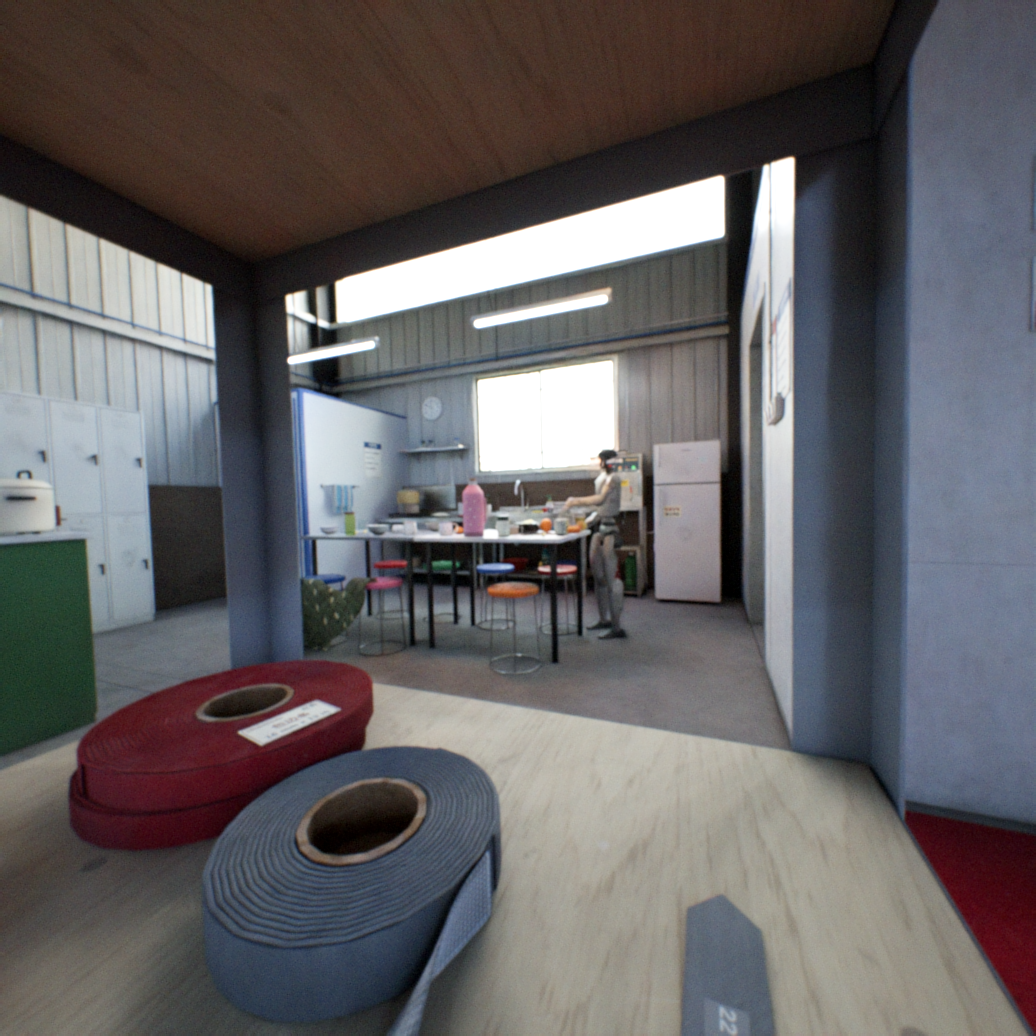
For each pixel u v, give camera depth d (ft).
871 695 0.752
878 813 0.633
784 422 5.935
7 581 5.802
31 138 0.808
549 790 0.700
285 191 0.958
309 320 19.559
